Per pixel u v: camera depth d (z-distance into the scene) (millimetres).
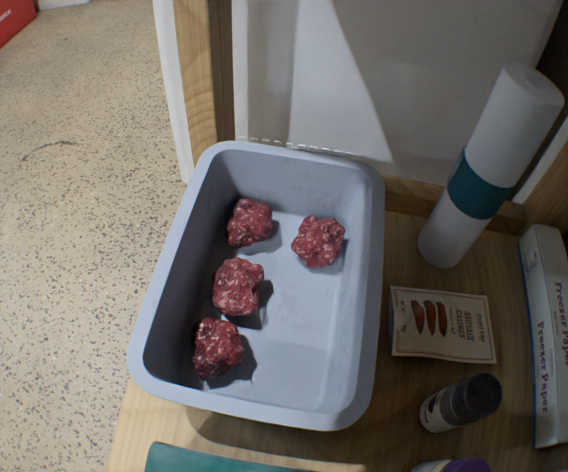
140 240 817
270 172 469
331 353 414
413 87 561
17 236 806
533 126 278
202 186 422
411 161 692
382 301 460
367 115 627
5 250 782
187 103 437
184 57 383
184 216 394
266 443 363
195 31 354
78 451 559
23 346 660
